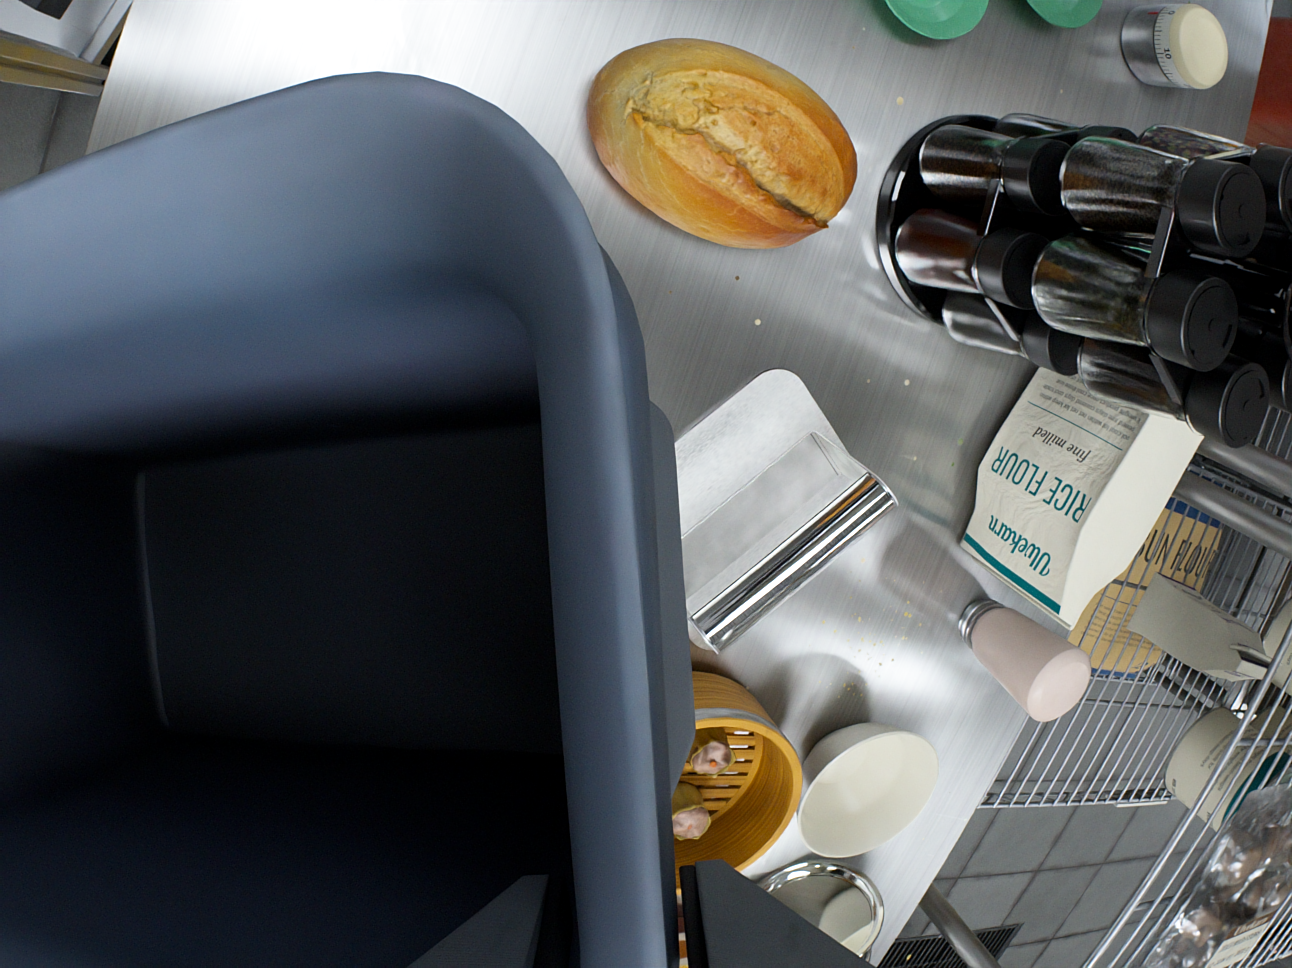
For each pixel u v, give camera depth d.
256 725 0.246
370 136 0.092
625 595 0.080
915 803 0.655
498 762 0.221
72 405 0.162
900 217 0.528
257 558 0.247
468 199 0.092
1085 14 0.517
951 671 0.687
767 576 0.509
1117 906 2.435
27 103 0.996
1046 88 0.547
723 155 0.425
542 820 0.181
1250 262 0.350
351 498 0.239
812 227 0.468
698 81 0.416
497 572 0.229
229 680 0.248
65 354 0.130
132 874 0.151
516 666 0.227
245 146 0.095
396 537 0.236
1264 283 0.335
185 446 0.223
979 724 0.720
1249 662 0.880
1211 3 0.562
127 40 0.388
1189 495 0.669
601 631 0.082
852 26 0.497
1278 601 1.630
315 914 0.140
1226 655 0.894
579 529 0.085
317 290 0.114
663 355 0.534
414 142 0.090
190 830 0.172
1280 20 0.674
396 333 0.134
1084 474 0.542
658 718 0.097
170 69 0.402
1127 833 2.278
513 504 0.228
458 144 0.088
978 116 0.522
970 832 2.012
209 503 0.251
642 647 0.080
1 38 0.605
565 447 0.087
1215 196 0.311
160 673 0.255
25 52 0.677
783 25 0.487
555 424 0.089
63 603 0.224
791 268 0.538
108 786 0.197
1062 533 0.547
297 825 0.177
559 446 0.088
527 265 0.089
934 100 0.528
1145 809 2.264
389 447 0.236
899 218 0.529
